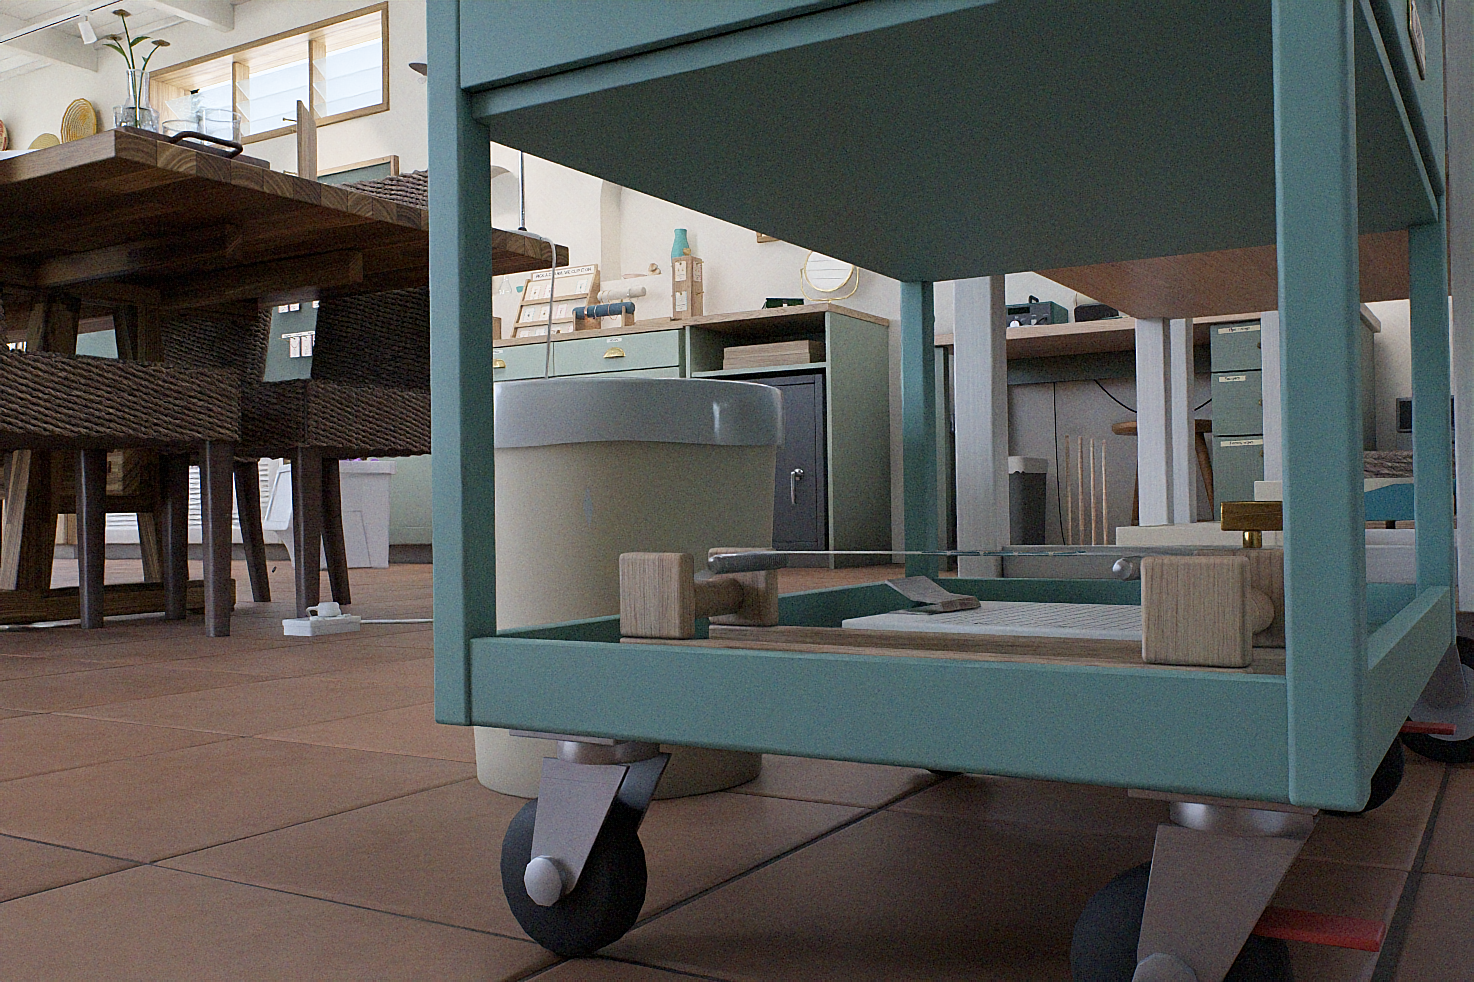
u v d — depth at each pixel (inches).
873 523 188.93
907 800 36.38
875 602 38.47
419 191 117.41
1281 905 26.44
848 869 29.53
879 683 19.22
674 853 31.12
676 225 221.13
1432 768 39.65
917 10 19.21
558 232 227.24
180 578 105.81
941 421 166.24
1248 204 31.44
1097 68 21.47
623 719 21.62
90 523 98.04
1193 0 18.63
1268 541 54.47
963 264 38.65
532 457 36.54
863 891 27.82
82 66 293.18
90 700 59.14
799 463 182.30
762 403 38.49
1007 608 35.35
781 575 162.08
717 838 32.48
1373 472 86.08
